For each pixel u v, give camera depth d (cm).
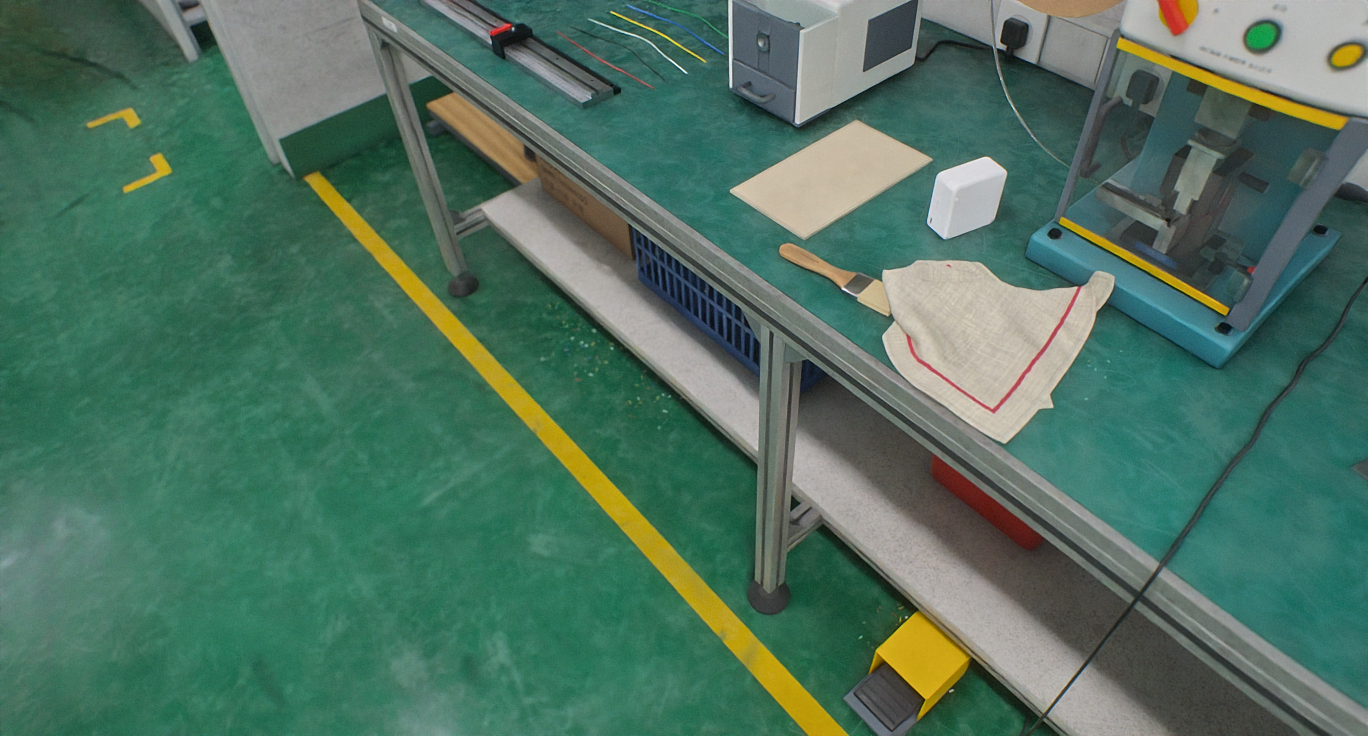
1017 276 95.7
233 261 230.5
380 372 198.2
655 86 129.4
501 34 137.0
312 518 170.9
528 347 201.4
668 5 148.8
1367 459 76.2
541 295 214.0
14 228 248.2
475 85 134.6
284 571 162.6
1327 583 68.1
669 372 163.8
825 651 146.4
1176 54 74.5
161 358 205.5
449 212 200.8
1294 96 68.6
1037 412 82.2
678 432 181.2
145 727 142.2
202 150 272.6
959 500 140.5
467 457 179.6
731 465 174.5
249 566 163.7
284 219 242.5
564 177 193.5
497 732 139.7
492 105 133.3
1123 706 115.6
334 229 237.7
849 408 155.3
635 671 145.7
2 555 168.1
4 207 256.2
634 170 114.2
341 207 244.8
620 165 115.2
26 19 352.4
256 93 234.5
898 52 122.9
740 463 174.7
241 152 269.8
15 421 193.5
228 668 149.1
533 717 141.2
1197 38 72.1
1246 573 69.1
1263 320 87.4
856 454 148.0
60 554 167.4
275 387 196.6
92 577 163.3
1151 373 84.8
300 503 173.6
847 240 101.7
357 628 153.8
